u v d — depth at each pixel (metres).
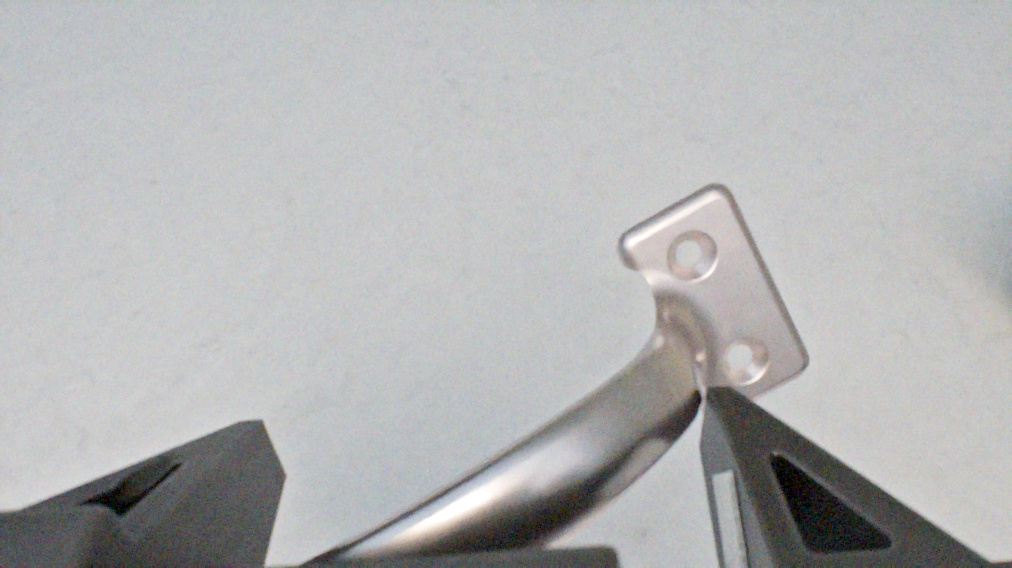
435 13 0.457
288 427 0.310
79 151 0.396
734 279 0.135
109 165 0.391
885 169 0.385
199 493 0.098
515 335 0.333
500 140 0.398
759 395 0.142
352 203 0.375
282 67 0.431
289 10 0.460
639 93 0.417
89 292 0.347
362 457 0.302
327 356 0.328
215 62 0.434
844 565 0.091
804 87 0.419
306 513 0.290
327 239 0.363
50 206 0.376
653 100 0.414
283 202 0.376
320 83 0.424
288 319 0.338
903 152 0.392
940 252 0.356
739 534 0.107
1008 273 0.349
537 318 0.338
